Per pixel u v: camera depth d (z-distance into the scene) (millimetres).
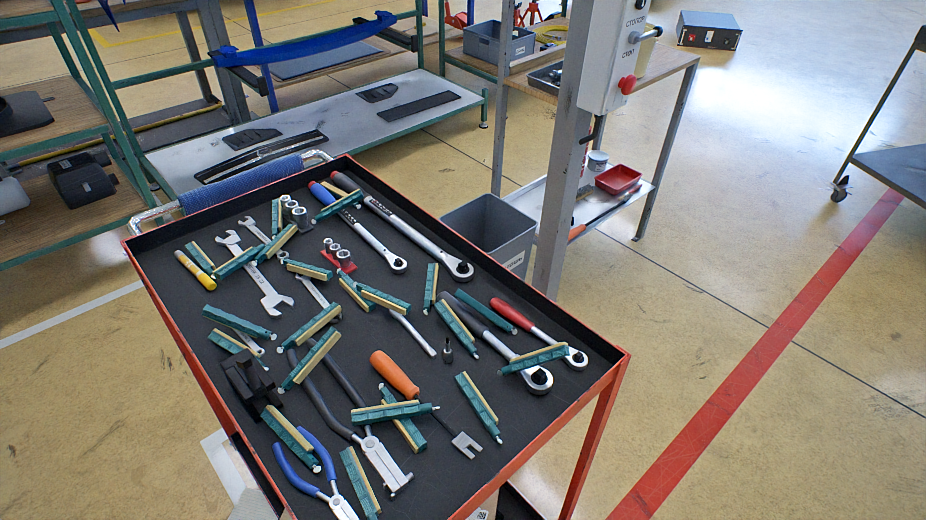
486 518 1286
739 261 2310
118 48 4256
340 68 3360
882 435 1667
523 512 1333
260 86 2207
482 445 711
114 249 2323
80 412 1697
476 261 992
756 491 1524
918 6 5481
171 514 1455
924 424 1699
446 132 3207
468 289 943
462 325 848
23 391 1755
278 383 784
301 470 681
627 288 2170
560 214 1302
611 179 2259
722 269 2268
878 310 2090
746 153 3050
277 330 864
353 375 797
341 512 631
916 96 3704
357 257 1007
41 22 1574
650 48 1641
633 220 2534
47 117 1800
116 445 1611
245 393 699
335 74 3890
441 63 3579
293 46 2528
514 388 782
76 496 1490
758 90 3753
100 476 1535
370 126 2830
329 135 2747
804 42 4564
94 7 2272
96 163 2037
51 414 1690
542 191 2186
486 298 926
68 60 2079
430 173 2841
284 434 702
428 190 2714
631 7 932
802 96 3681
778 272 2257
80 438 1627
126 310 2043
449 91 3184
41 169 2568
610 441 1640
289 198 1082
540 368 770
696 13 4593
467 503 613
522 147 3074
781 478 1555
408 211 1112
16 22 1536
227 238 1034
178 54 4168
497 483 654
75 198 2030
